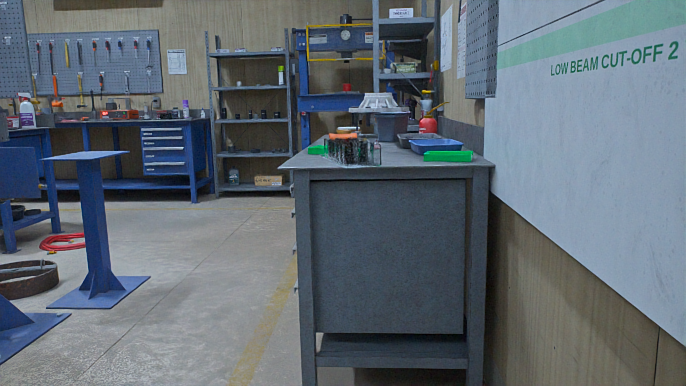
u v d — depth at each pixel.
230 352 2.221
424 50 3.906
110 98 5.850
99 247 2.877
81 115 6.147
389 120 2.453
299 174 1.663
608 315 0.905
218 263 3.457
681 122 0.616
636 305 0.727
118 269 3.378
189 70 5.996
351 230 1.740
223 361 2.145
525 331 1.414
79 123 5.461
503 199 1.483
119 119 6.078
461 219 1.708
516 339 1.507
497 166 1.553
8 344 2.316
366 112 2.701
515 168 1.352
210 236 4.162
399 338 1.902
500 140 1.512
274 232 4.244
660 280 0.665
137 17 5.927
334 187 1.718
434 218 1.714
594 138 0.861
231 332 2.414
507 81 1.425
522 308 1.441
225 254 3.659
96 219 2.848
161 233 4.295
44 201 5.869
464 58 2.143
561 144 1.015
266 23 5.843
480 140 1.841
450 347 1.825
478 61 1.823
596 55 0.850
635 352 0.811
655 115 0.673
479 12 1.797
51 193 4.307
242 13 5.840
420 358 1.757
